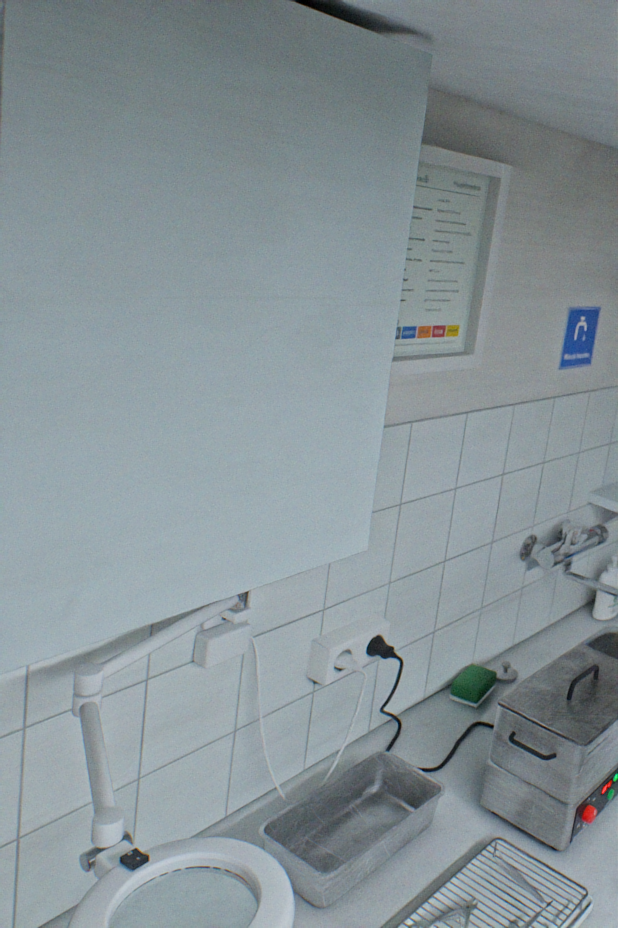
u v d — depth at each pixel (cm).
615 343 206.7
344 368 86.6
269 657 132.2
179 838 125.6
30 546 63.6
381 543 148.6
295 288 78.8
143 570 72.4
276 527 84.0
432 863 131.1
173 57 63.8
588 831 143.9
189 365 71.3
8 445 60.5
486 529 176.3
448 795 146.4
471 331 152.5
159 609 74.7
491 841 133.4
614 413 213.8
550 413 186.9
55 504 64.5
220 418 75.3
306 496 86.4
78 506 66.1
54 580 65.9
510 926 121.9
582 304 188.8
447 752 157.4
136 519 70.6
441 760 154.9
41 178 58.1
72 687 104.9
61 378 62.6
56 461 63.7
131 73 61.5
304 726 143.1
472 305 151.9
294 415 82.4
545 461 190.2
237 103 69.2
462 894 126.0
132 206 63.9
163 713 117.6
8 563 62.6
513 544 187.2
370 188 83.6
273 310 77.3
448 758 154.9
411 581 158.7
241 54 68.5
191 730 122.6
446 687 177.8
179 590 76.0
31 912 107.7
